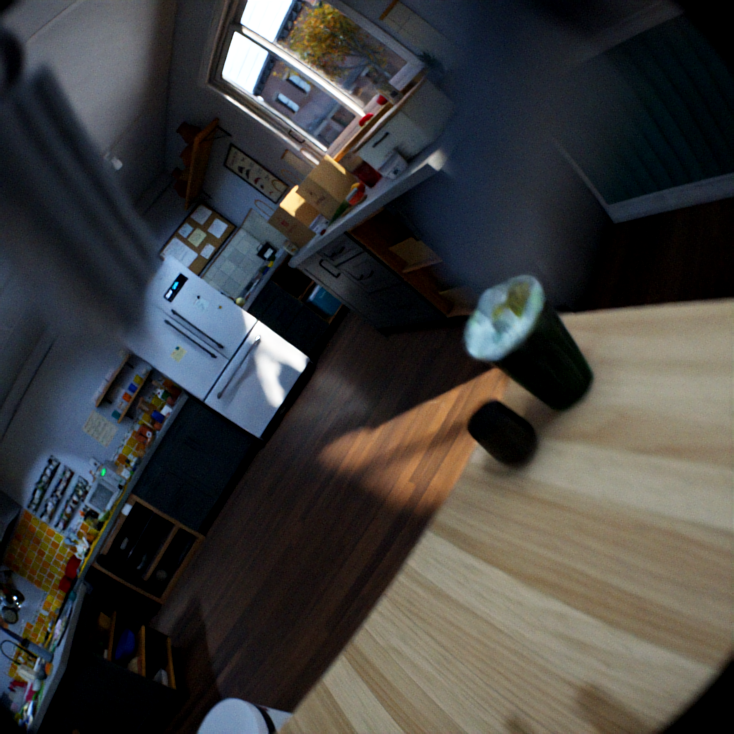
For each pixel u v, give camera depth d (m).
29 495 3.846
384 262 2.355
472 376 2.141
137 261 0.050
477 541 0.396
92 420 4.185
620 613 0.227
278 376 4.207
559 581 0.291
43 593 3.796
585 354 0.422
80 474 4.112
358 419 2.908
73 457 4.088
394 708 0.317
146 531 4.368
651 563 0.232
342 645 1.612
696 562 0.199
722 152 1.040
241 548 3.138
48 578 3.848
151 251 0.054
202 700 2.073
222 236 4.720
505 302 0.394
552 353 0.360
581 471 0.344
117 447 4.283
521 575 0.326
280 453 3.729
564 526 0.323
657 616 0.200
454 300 2.370
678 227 1.395
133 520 4.316
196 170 3.585
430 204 0.054
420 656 0.346
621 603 0.232
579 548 0.296
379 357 3.254
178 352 3.850
